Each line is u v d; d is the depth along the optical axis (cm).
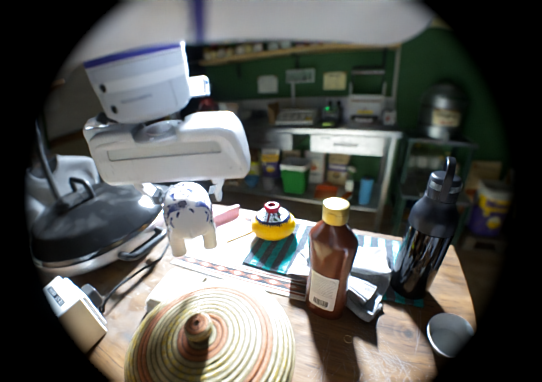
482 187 138.6
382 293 38.4
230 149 24.0
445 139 139.4
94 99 231.4
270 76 212.1
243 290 31.7
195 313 24.7
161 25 8.1
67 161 75.1
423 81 163.0
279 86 213.4
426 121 150.8
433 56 151.3
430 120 147.7
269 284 43.1
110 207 49.4
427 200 30.3
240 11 8.3
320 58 187.2
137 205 53.1
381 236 54.2
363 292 37.4
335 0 8.5
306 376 27.7
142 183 27.4
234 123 24.1
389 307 36.3
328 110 170.2
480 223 143.0
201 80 27.6
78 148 224.7
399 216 161.7
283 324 27.2
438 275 41.2
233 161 25.4
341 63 182.5
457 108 134.4
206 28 9.0
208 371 20.9
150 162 25.2
